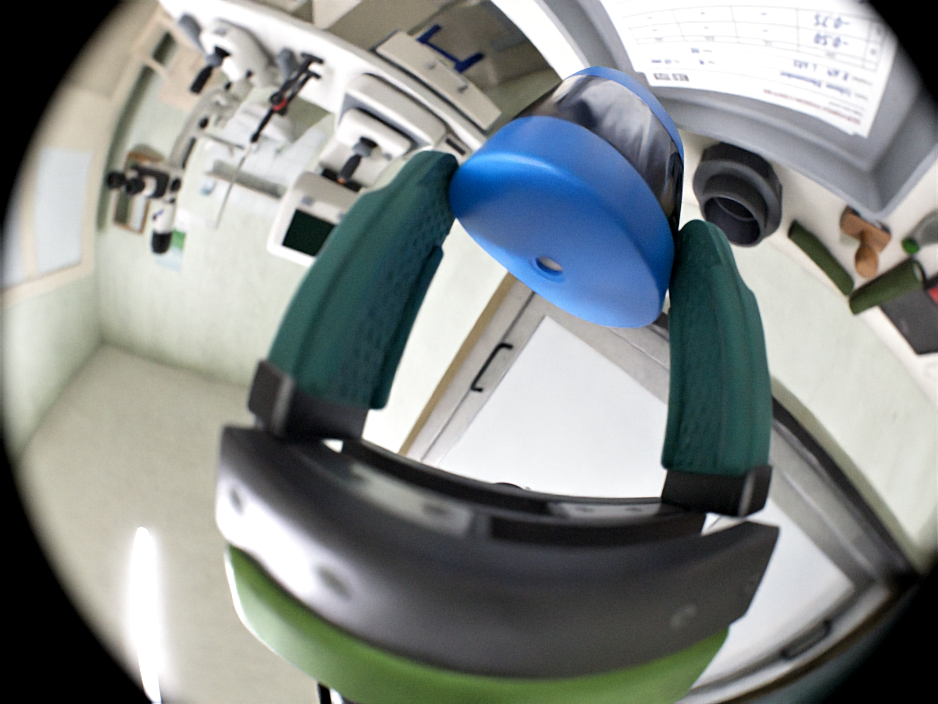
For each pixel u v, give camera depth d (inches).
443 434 19.50
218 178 22.26
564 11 1.99
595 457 12.09
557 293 3.21
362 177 16.92
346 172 13.86
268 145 30.14
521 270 3.18
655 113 2.01
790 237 3.70
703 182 5.33
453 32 17.46
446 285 21.04
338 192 15.77
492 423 17.17
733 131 2.66
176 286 25.50
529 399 15.83
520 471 14.78
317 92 11.08
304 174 12.85
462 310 18.94
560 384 14.73
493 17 12.71
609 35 2.66
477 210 2.38
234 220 34.89
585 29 2.60
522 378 16.55
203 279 33.73
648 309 2.37
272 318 58.59
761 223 3.63
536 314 16.59
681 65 2.21
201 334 38.44
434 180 2.11
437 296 21.50
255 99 17.30
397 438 21.04
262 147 29.15
